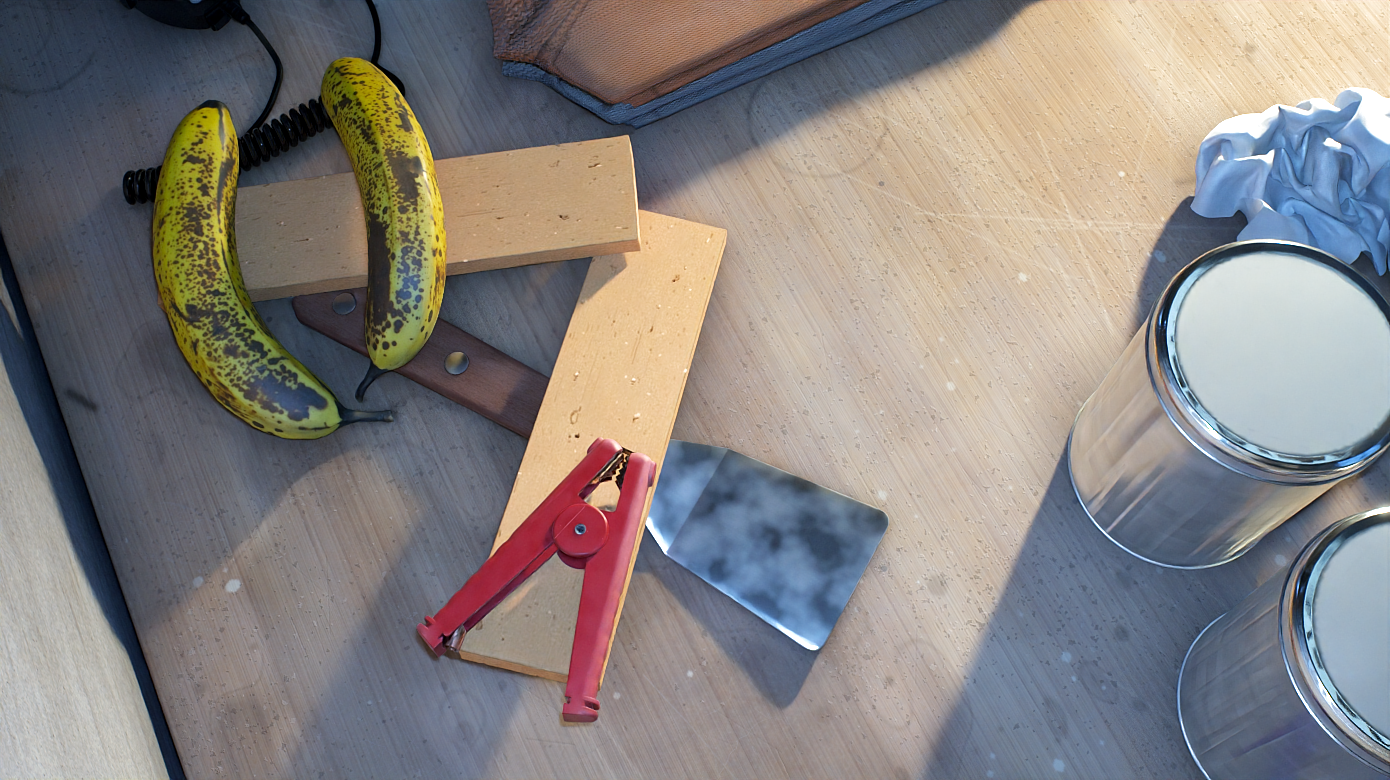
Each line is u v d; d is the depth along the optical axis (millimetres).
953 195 685
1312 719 463
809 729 582
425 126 703
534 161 663
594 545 557
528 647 554
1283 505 522
